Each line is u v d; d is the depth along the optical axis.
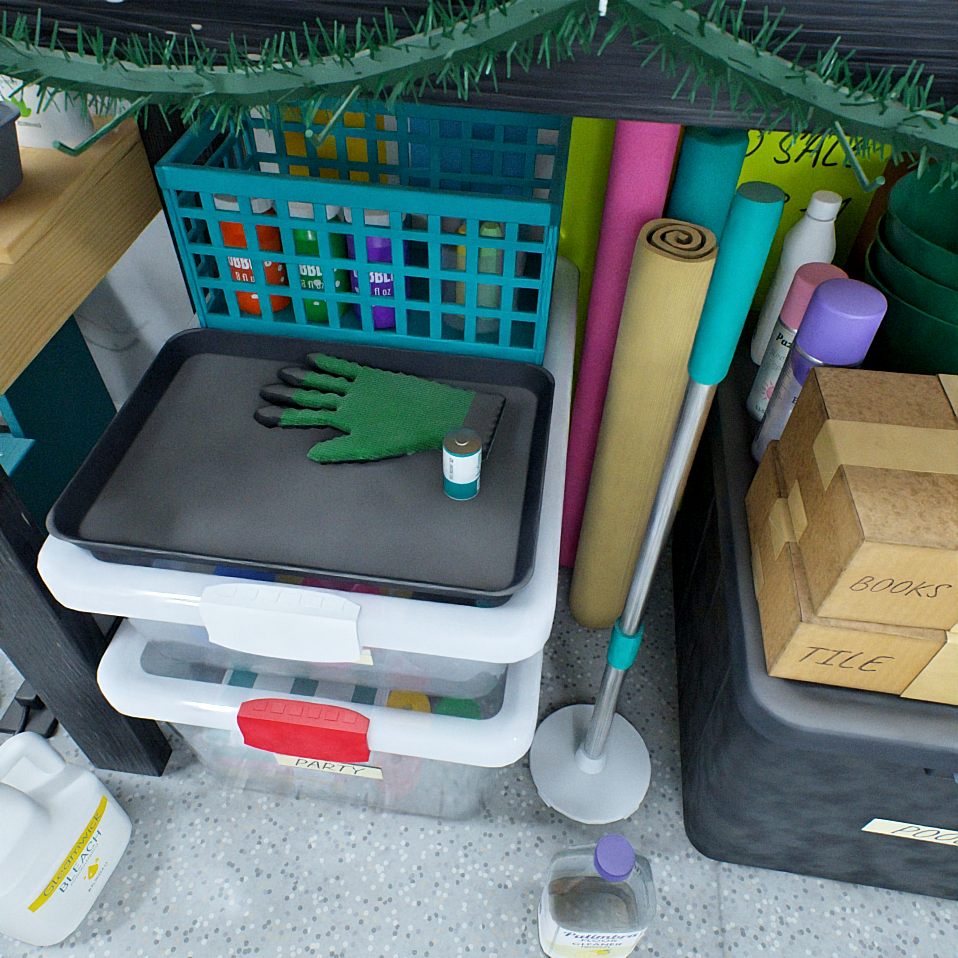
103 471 0.697
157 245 1.124
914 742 0.616
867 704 0.646
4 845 0.747
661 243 0.740
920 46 0.315
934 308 0.739
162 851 0.947
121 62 0.338
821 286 0.707
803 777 0.729
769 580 0.672
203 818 0.974
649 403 0.843
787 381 0.757
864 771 0.700
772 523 0.678
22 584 0.702
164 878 0.927
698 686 0.943
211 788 0.999
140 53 0.359
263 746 0.775
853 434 0.589
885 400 0.619
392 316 0.842
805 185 0.926
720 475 0.822
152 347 1.266
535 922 0.904
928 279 0.727
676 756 1.042
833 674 0.634
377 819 0.977
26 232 0.771
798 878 0.944
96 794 0.857
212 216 0.745
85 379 1.227
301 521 0.673
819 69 0.301
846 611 0.581
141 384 0.758
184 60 0.358
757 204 0.449
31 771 0.858
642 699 1.097
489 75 0.344
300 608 0.611
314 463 0.720
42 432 1.131
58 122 0.859
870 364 0.859
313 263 0.766
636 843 0.965
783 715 0.627
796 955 0.889
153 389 0.770
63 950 0.877
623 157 0.775
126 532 0.660
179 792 0.995
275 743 0.770
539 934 0.870
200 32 0.349
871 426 0.595
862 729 0.621
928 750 0.615
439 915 0.906
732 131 0.773
